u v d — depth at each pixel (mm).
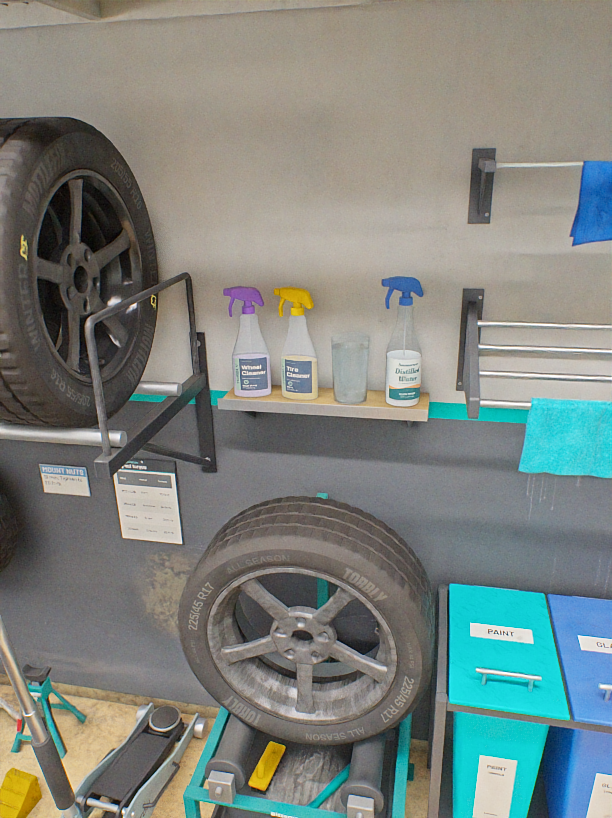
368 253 1559
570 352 1355
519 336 1558
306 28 1407
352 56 1408
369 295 1596
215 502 1923
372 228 1535
